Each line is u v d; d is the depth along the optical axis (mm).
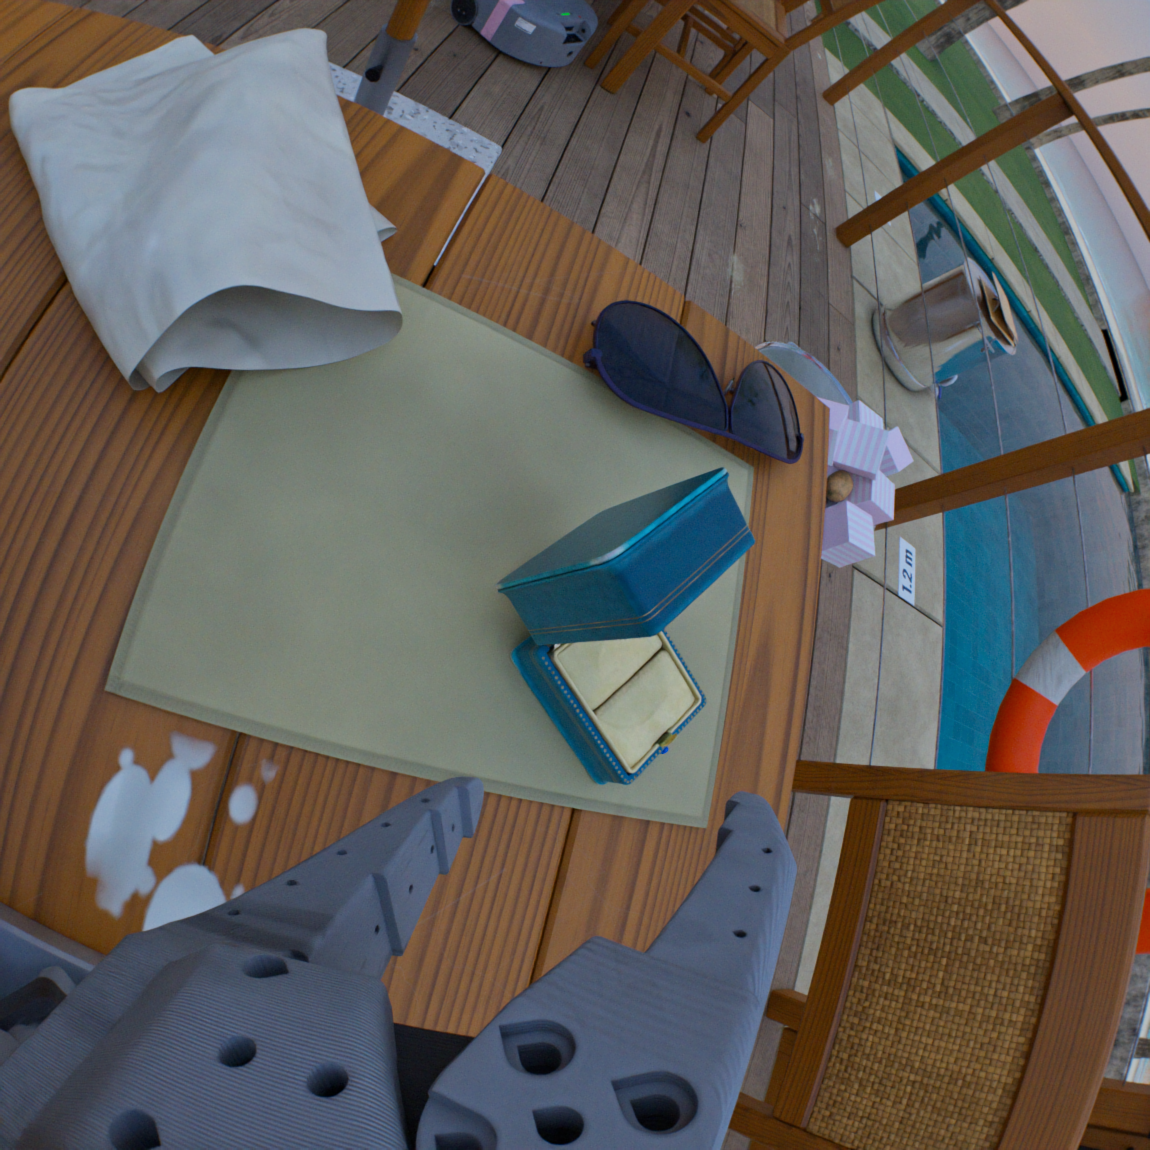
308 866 81
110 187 142
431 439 218
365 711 191
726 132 1752
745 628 288
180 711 161
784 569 310
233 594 175
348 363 205
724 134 1742
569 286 268
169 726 161
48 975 94
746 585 293
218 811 166
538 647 205
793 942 1286
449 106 1172
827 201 2024
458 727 206
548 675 207
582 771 228
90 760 147
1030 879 407
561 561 170
